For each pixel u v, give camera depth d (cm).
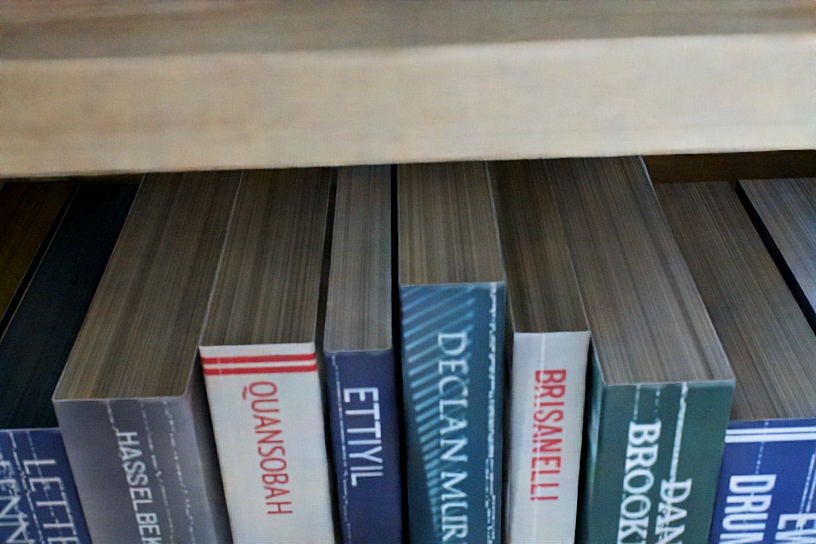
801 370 24.0
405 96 15.0
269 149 15.4
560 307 22.0
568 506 23.9
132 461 21.7
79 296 26.2
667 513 23.0
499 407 22.1
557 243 24.1
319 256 24.0
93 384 21.3
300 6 16.2
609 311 23.2
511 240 24.3
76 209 29.9
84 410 21.0
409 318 20.8
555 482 23.5
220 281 23.3
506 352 23.1
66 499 23.1
